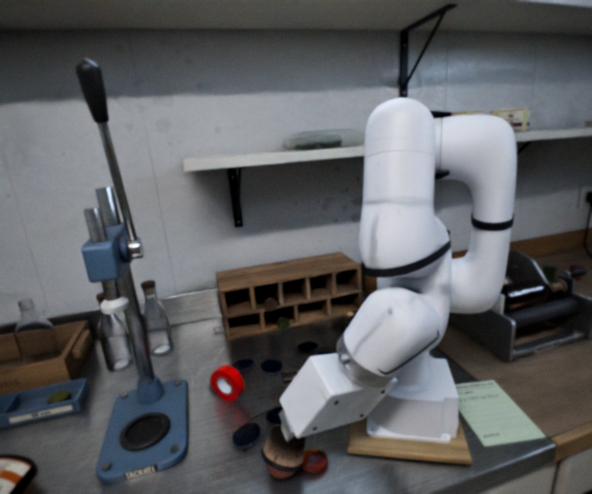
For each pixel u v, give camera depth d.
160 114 0.907
